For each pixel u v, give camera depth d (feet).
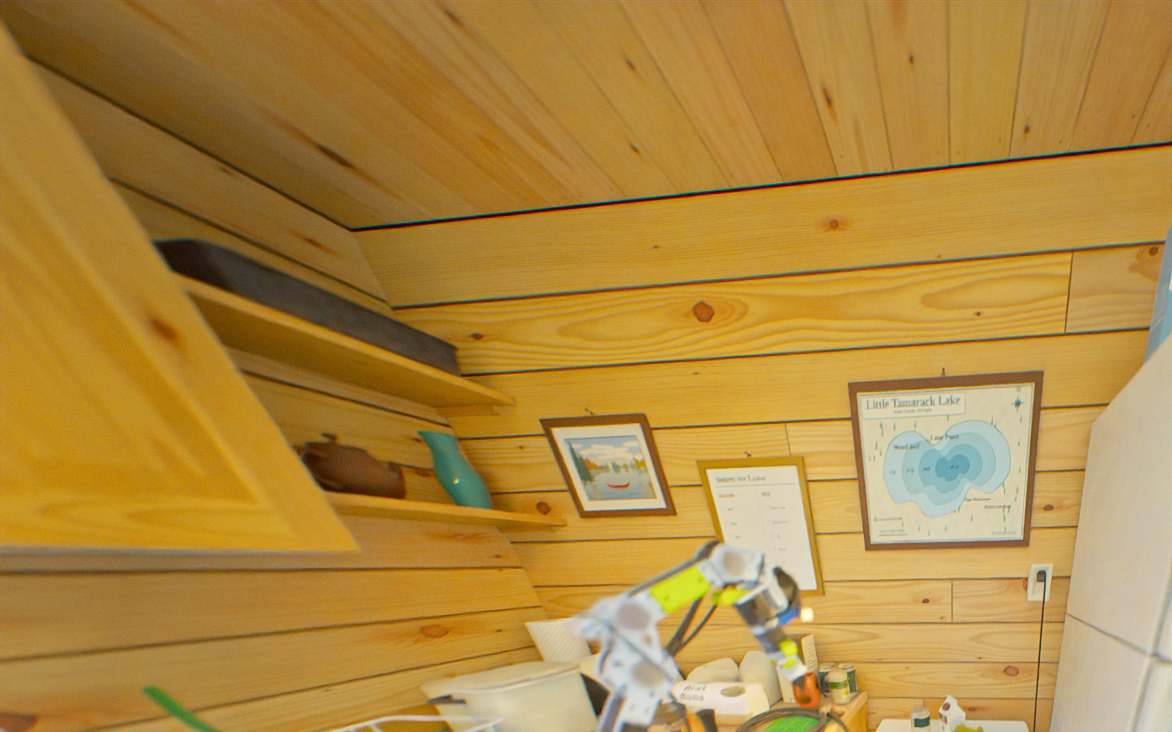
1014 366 3.088
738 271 2.949
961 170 2.625
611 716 1.775
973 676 4.402
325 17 1.863
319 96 2.169
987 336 3.015
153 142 2.280
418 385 3.073
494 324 3.217
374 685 3.163
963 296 2.918
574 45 1.981
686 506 3.776
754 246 2.877
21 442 1.592
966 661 4.323
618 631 1.624
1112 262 2.775
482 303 3.162
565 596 4.322
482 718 2.700
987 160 2.590
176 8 1.824
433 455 3.270
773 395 3.300
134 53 1.976
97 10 1.825
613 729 1.735
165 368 1.876
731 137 2.419
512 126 2.335
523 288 3.093
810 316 3.040
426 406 3.440
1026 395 3.149
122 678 2.219
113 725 2.222
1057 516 3.569
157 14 1.842
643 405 3.407
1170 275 2.338
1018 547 3.720
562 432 3.533
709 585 1.910
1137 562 2.181
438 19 1.878
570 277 3.040
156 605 2.308
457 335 3.271
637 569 4.112
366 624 3.124
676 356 3.224
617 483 3.703
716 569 1.928
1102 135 2.452
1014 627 4.096
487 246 2.991
